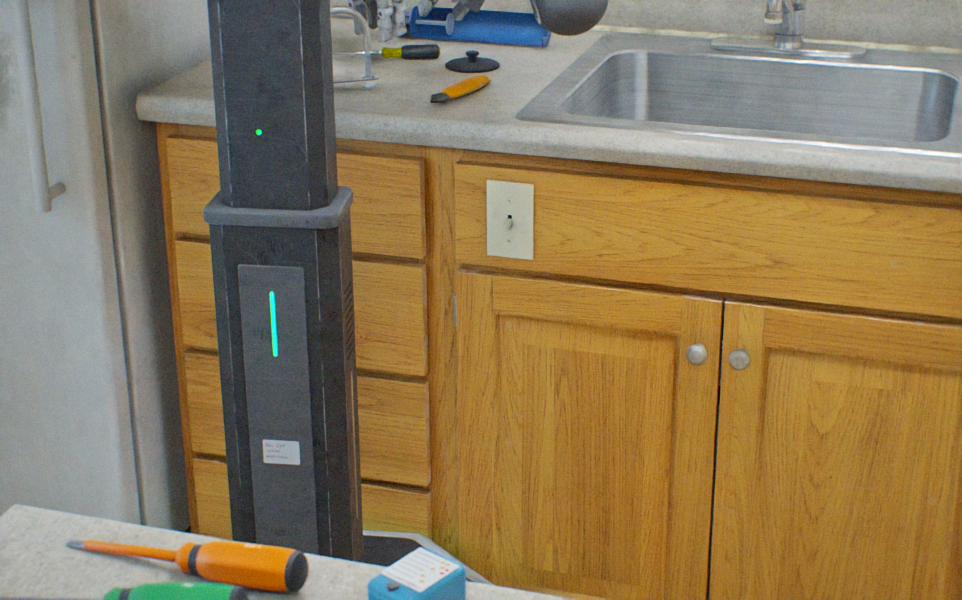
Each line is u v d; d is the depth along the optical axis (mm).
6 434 2568
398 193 2322
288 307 1916
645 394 2317
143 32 2442
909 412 2201
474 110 2300
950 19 2585
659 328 2271
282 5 1795
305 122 1844
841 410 2231
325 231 1885
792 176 2117
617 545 2425
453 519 2523
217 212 1883
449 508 2518
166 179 2460
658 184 2194
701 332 2253
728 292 2220
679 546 2390
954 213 2082
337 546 2044
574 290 2291
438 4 2848
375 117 2276
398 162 2304
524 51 2629
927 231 2102
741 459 2306
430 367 2435
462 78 2469
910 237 2112
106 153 2397
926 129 2516
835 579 2330
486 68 2504
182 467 2729
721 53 2597
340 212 1889
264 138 1857
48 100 2314
